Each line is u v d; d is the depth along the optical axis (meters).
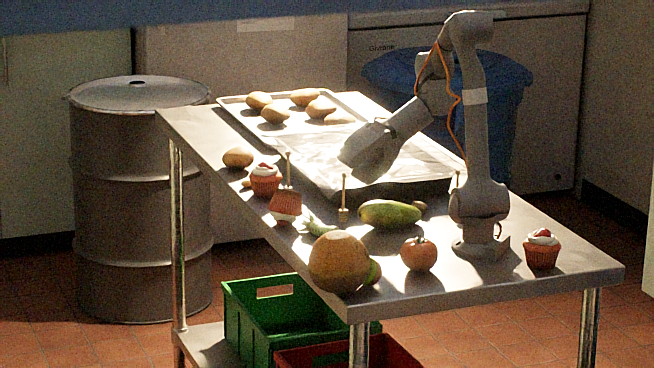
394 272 2.730
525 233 2.944
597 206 5.718
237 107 3.814
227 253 5.218
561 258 2.813
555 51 5.610
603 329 4.628
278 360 3.453
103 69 4.980
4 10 0.643
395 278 2.702
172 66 4.911
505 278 2.710
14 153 4.958
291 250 2.839
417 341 4.520
